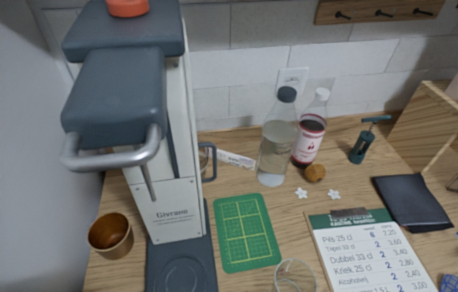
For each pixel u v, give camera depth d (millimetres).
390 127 873
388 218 629
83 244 583
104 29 243
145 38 234
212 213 631
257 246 574
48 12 479
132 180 390
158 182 404
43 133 474
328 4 555
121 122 171
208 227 575
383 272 540
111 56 219
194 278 499
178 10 287
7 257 356
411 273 540
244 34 577
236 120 750
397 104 831
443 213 622
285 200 662
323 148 796
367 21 599
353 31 623
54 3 476
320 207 650
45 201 457
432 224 608
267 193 676
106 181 692
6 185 368
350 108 804
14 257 369
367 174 728
